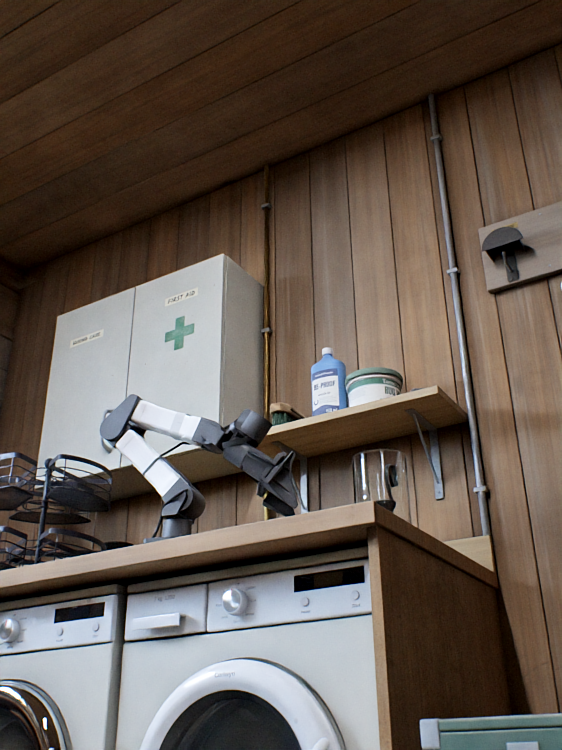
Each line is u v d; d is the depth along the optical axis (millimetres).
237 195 2989
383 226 2562
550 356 2096
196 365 2433
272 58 2514
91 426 2574
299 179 2848
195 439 1834
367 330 2437
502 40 2461
